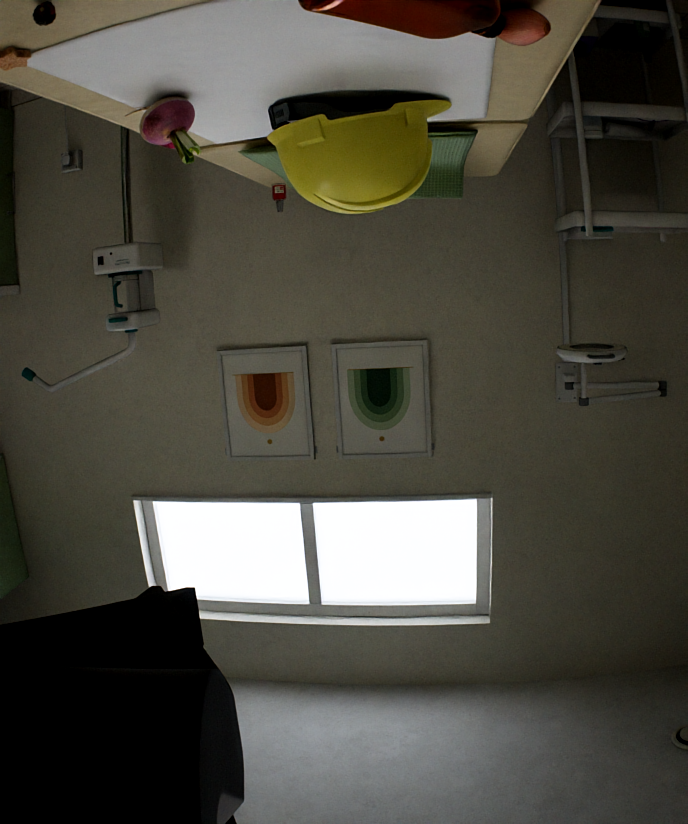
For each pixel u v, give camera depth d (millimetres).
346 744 2181
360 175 895
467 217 2167
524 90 872
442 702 2400
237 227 2281
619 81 1986
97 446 2527
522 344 2225
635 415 2213
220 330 2362
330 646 2556
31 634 63
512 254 2170
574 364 2200
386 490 2393
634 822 1566
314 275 2278
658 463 2233
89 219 2349
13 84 631
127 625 70
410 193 967
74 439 2537
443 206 2171
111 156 2289
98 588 2666
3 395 2552
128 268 1967
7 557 2553
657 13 1516
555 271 2160
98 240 2361
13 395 2544
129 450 2508
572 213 1702
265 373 2357
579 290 2160
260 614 2642
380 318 2276
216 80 753
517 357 2236
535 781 1864
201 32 579
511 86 852
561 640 2418
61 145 2306
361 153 879
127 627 69
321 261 2265
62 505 2609
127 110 836
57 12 460
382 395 2314
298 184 941
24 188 2362
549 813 1697
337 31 617
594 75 1996
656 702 2163
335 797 1891
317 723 2319
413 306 2252
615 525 2299
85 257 2381
